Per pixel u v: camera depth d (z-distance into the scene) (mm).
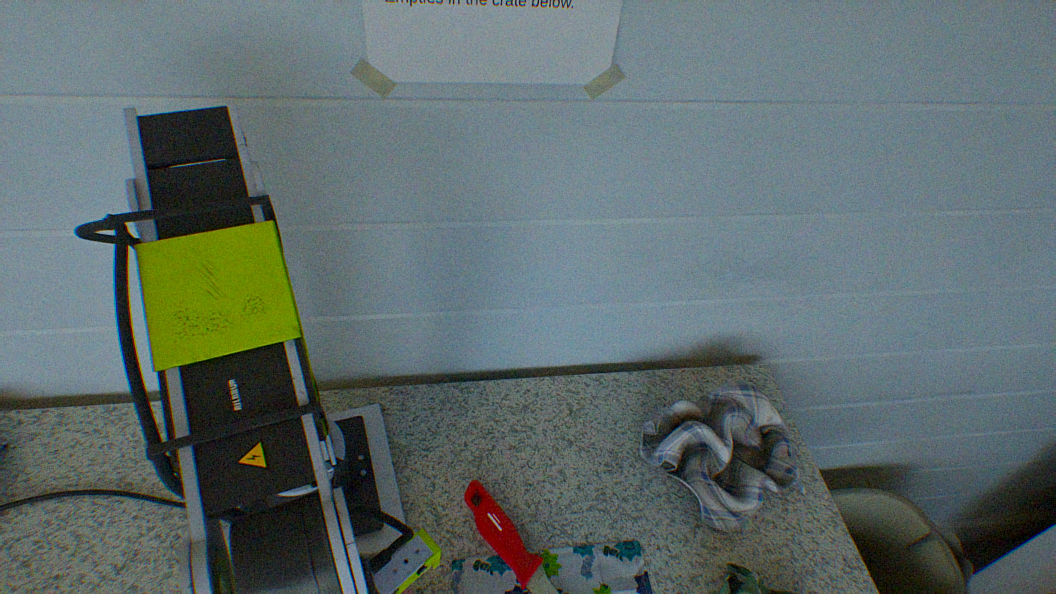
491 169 641
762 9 558
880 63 615
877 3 569
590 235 726
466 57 548
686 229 741
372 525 690
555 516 744
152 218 338
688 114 626
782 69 604
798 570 727
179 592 653
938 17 588
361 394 832
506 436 810
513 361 880
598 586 693
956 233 814
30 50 499
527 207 684
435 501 743
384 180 633
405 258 712
